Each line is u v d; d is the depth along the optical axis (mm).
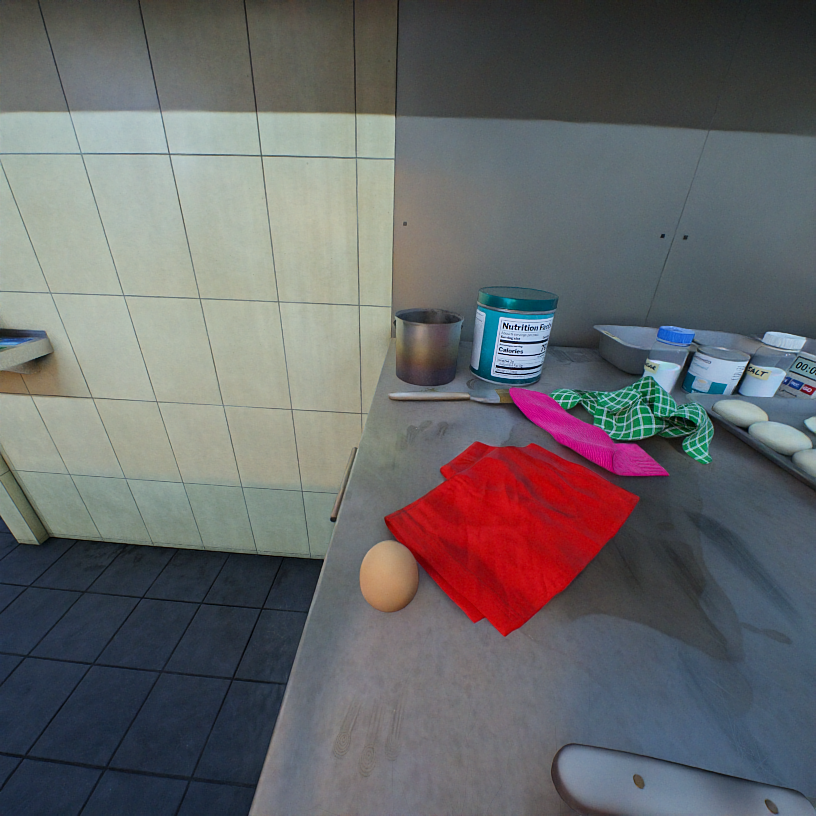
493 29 616
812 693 212
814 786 174
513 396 545
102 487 1182
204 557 1270
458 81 652
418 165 718
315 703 202
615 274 791
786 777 177
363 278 826
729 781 164
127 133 717
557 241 768
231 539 1262
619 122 666
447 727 195
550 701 207
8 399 1038
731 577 287
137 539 1293
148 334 919
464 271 807
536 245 774
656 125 665
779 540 324
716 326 830
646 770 164
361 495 362
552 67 635
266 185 749
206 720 850
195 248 815
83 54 659
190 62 659
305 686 210
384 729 193
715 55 613
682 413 431
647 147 681
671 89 639
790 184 693
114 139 722
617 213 736
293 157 723
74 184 765
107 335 927
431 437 465
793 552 312
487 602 256
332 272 824
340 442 1042
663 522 341
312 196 754
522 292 620
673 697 210
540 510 330
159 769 766
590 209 736
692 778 163
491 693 210
